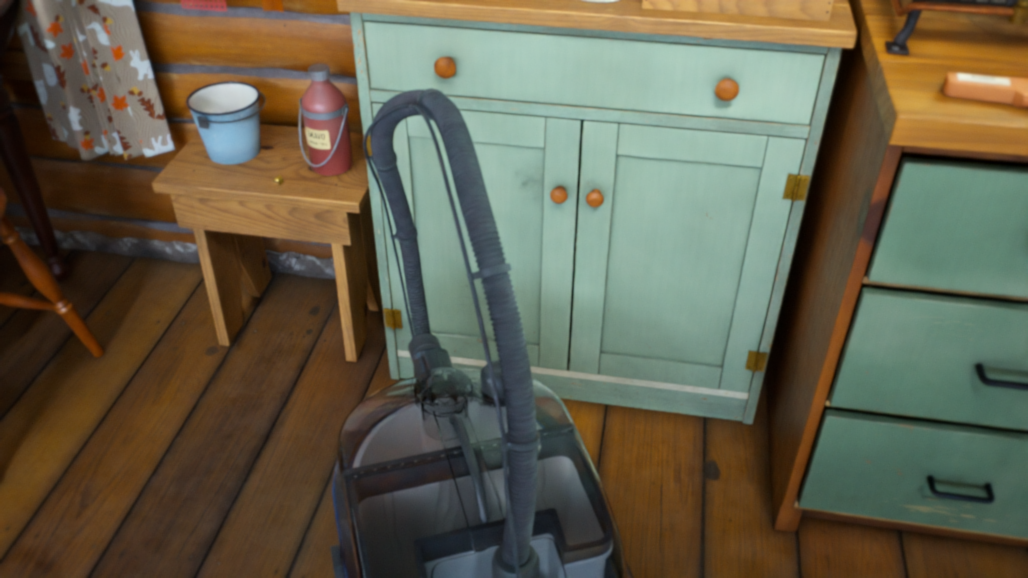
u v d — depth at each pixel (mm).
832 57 1404
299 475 1805
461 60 1515
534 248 1735
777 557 1658
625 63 1468
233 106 1932
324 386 1997
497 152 1620
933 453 1479
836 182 1485
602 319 1806
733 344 1786
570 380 1930
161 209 2267
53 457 1840
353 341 2021
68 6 1848
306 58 1937
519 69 1507
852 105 1428
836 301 1386
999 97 1128
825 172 1588
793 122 1480
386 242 1781
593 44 1458
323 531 1701
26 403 1956
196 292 2250
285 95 2000
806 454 1555
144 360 2063
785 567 1641
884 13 1356
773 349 1949
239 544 1679
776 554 1663
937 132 1113
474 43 1492
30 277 1887
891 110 1138
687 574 1630
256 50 1944
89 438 1884
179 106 2066
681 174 1583
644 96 1498
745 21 1383
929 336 1339
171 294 2244
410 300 1620
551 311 1815
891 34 1298
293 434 1888
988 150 1116
